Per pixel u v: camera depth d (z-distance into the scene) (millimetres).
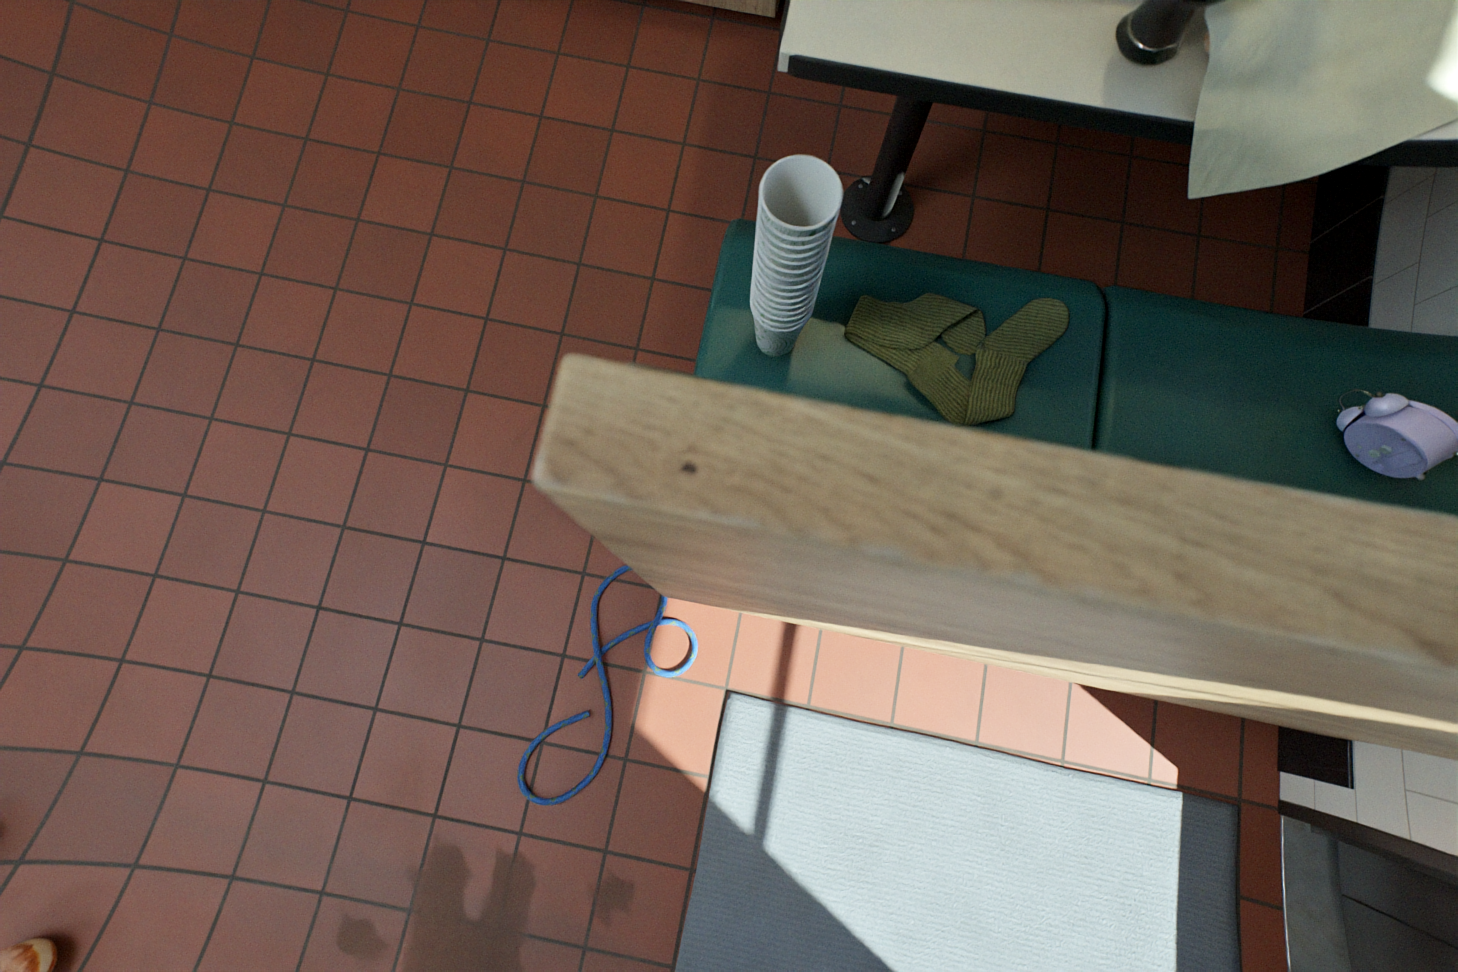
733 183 1658
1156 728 1447
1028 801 1412
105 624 1467
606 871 1389
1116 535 443
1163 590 437
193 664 1454
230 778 1415
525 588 1486
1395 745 1157
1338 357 1100
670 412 455
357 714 1438
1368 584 439
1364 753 1279
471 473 1529
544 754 1427
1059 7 872
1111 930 1372
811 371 1085
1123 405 1080
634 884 1386
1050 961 1362
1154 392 1085
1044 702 1454
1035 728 1444
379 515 1511
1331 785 1327
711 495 445
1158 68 858
